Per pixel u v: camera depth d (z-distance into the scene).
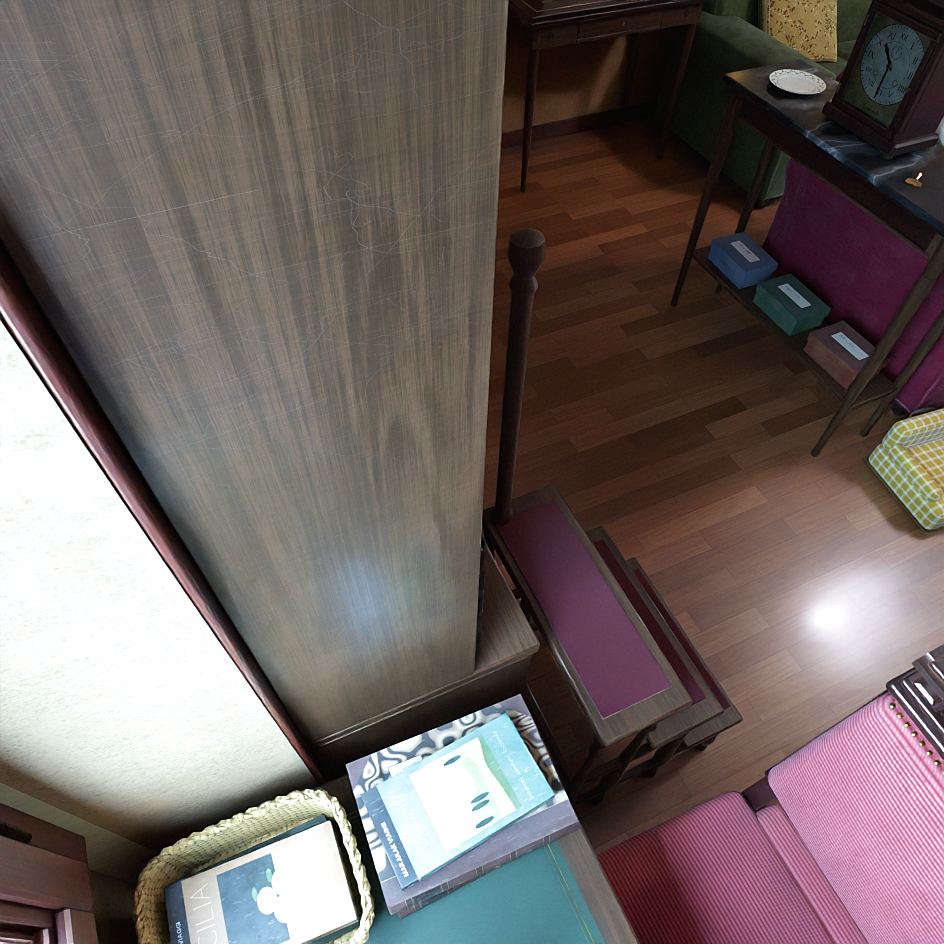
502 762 0.850
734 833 1.137
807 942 1.037
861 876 0.919
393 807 0.817
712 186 2.277
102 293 0.334
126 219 0.312
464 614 0.808
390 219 0.371
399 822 0.807
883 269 2.155
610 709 1.030
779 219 2.500
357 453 0.507
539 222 3.023
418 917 0.843
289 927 0.783
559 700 1.760
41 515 0.396
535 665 1.815
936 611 1.919
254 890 0.805
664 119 3.417
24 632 0.468
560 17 2.577
